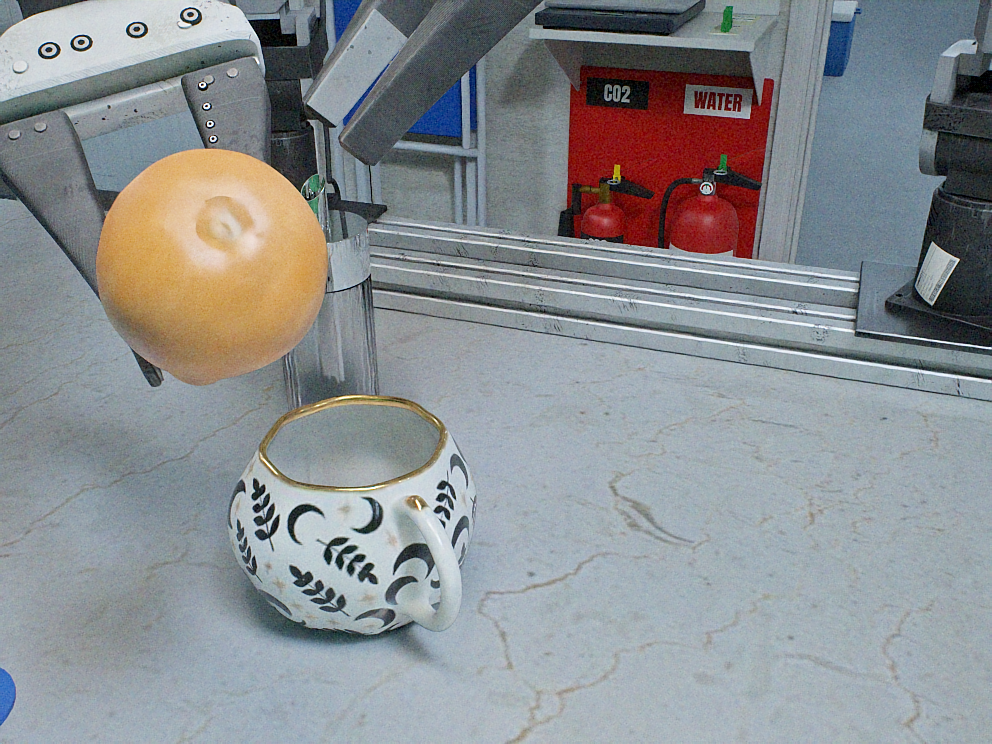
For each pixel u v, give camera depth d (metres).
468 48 0.283
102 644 0.489
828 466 0.623
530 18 2.463
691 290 0.767
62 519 0.579
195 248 0.265
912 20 7.435
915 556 0.544
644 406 0.690
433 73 0.285
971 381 0.690
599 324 0.772
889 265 0.794
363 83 0.321
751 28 2.091
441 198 2.788
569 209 2.469
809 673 0.468
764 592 0.519
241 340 0.276
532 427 0.667
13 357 0.763
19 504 0.593
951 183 0.675
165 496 0.599
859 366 0.713
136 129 3.084
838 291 0.771
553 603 0.513
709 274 0.802
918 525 0.568
